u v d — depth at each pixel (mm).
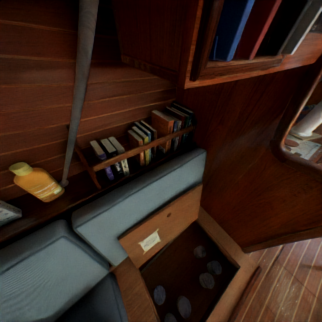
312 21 165
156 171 598
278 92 418
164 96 731
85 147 596
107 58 487
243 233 792
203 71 129
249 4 103
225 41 120
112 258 600
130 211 524
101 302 585
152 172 593
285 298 959
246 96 488
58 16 385
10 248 369
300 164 437
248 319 876
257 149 530
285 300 953
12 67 378
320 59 338
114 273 736
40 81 417
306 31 170
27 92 412
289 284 1012
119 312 574
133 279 722
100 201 476
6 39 356
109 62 496
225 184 748
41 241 376
